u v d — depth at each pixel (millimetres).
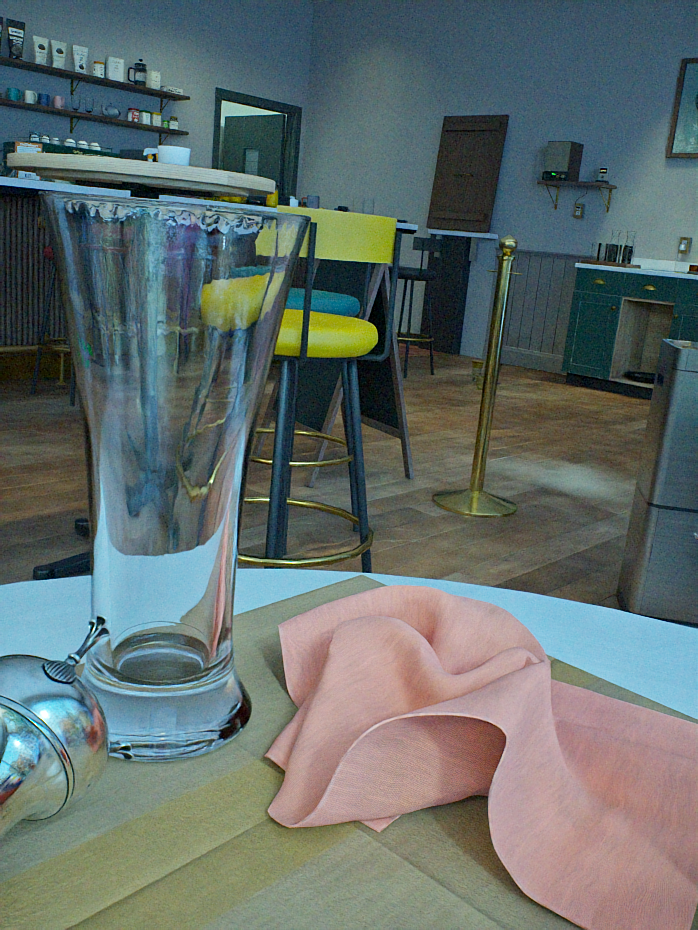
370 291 3225
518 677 275
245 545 2636
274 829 263
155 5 7314
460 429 4606
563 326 7111
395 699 313
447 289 7711
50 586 429
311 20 8551
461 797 275
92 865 241
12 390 4541
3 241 4602
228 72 7999
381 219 1713
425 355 7523
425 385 5936
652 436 2280
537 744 276
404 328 8253
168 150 1935
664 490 2197
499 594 472
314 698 305
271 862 249
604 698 357
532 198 7158
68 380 4951
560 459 4136
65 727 239
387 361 3412
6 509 2751
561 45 6814
